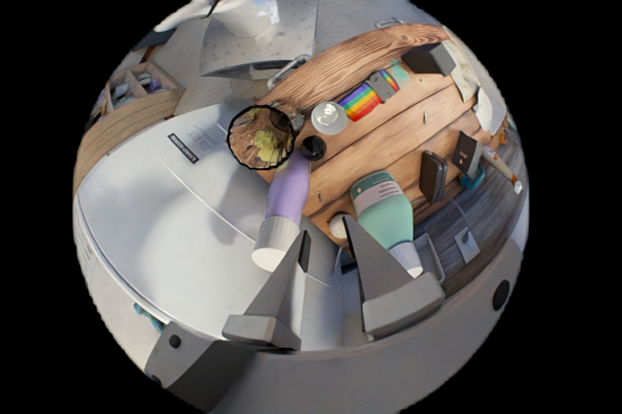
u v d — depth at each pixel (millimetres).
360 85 232
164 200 186
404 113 254
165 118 878
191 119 306
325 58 205
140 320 221
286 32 250
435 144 279
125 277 72
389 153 324
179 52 495
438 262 279
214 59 295
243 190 364
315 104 276
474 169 207
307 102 275
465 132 216
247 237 303
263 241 172
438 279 281
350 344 345
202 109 359
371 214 280
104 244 54
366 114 266
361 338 341
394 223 242
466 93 119
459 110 183
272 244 166
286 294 52
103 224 61
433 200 298
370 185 331
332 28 530
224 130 406
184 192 228
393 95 213
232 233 281
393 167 345
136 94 360
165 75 599
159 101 612
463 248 255
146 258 120
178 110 959
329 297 399
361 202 319
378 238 251
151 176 173
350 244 69
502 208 132
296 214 219
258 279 270
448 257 296
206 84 846
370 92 224
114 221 85
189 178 249
